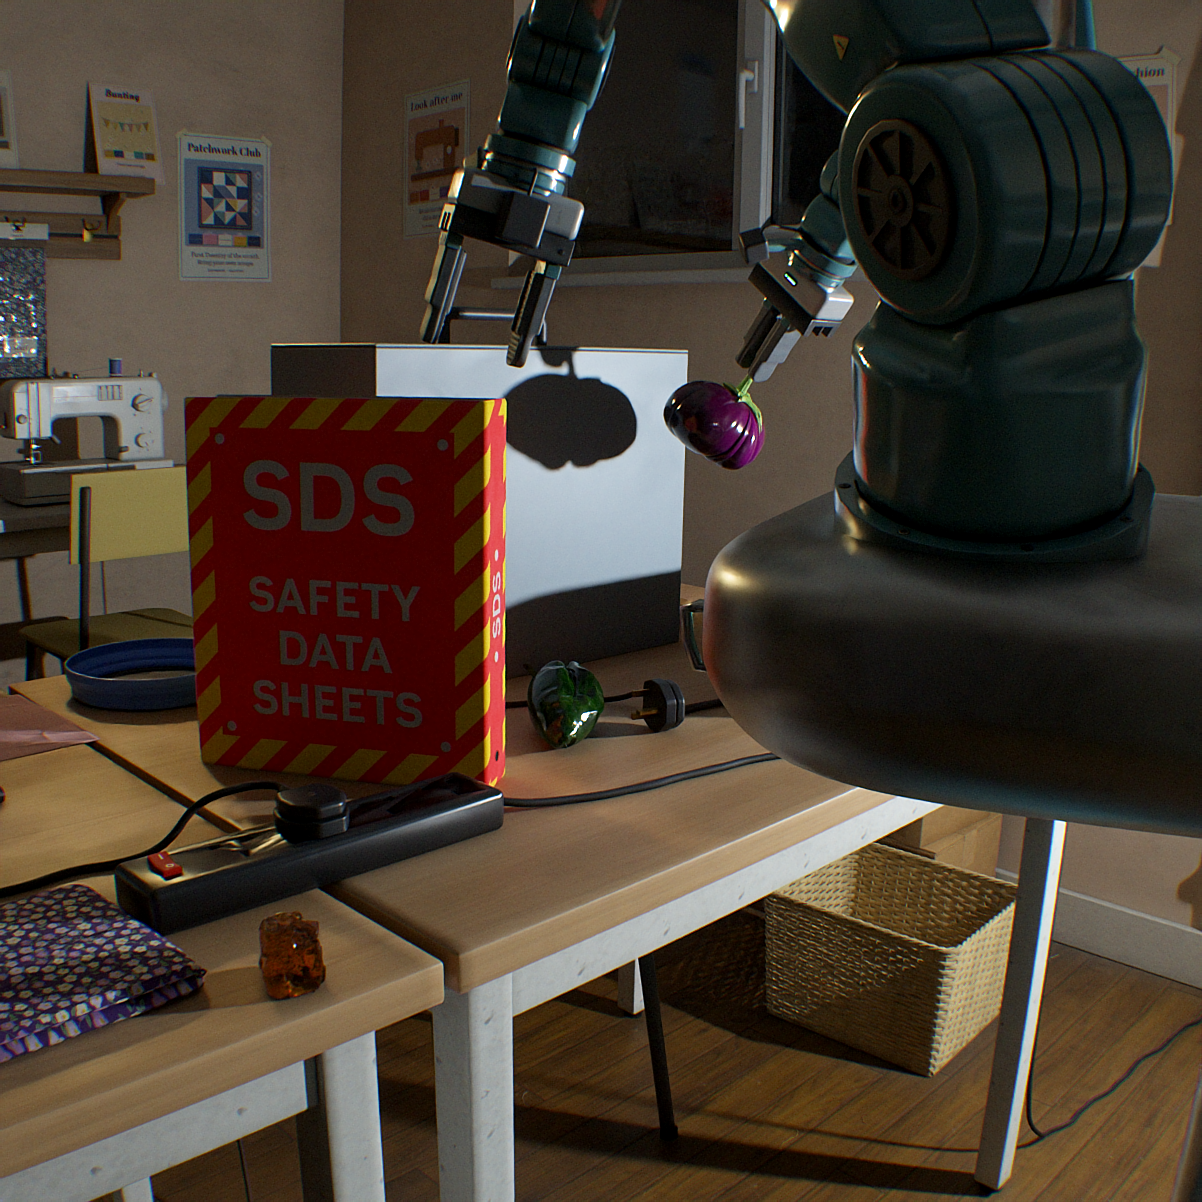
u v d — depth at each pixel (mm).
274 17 3337
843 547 542
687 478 2806
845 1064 1873
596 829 903
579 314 2975
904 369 509
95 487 2360
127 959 644
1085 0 870
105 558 2431
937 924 2089
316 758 991
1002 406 484
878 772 532
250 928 725
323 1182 706
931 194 463
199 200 3285
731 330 2656
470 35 3115
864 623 509
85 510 2347
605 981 2130
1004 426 488
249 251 3430
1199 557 542
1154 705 465
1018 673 483
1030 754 490
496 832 892
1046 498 503
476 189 860
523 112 850
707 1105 1762
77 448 3163
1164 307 1988
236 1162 1579
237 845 771
